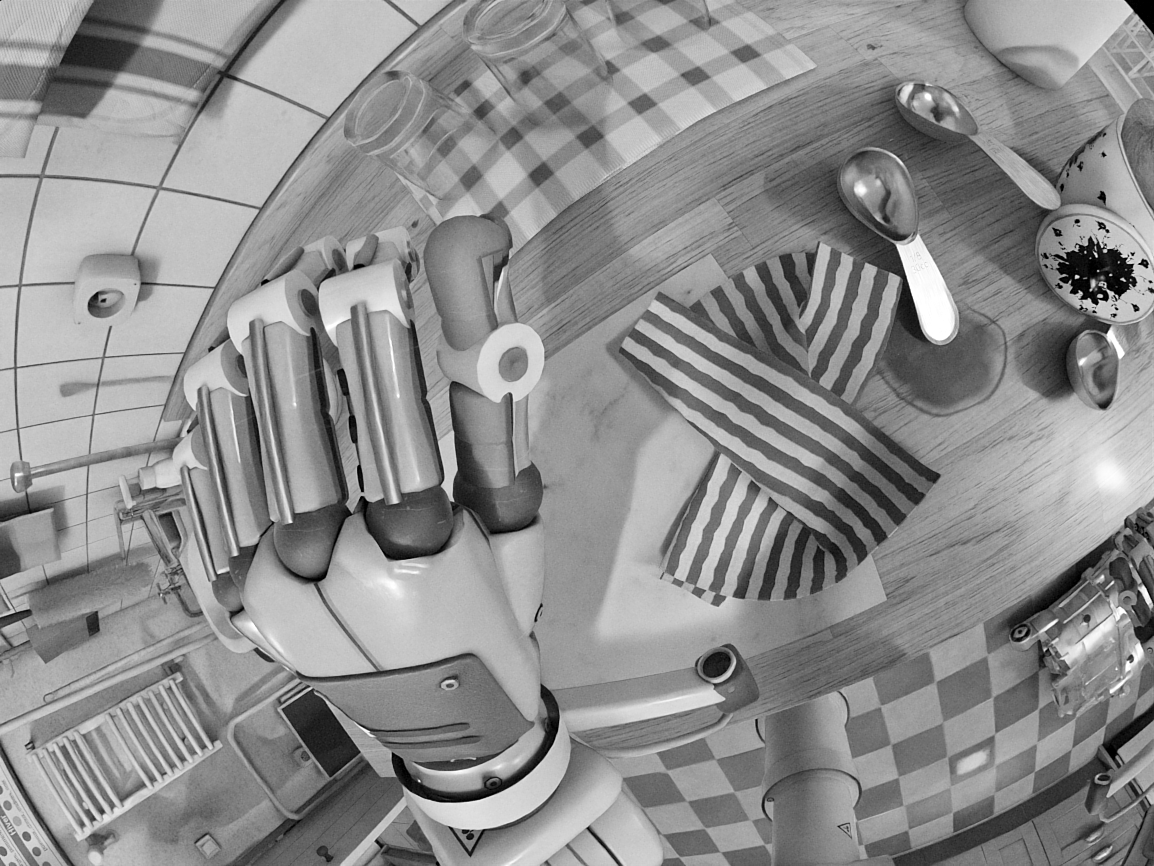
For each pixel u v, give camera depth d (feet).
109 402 1.131
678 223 0.752
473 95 0.793
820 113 0.568
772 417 0.723
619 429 0.899
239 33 0.359
